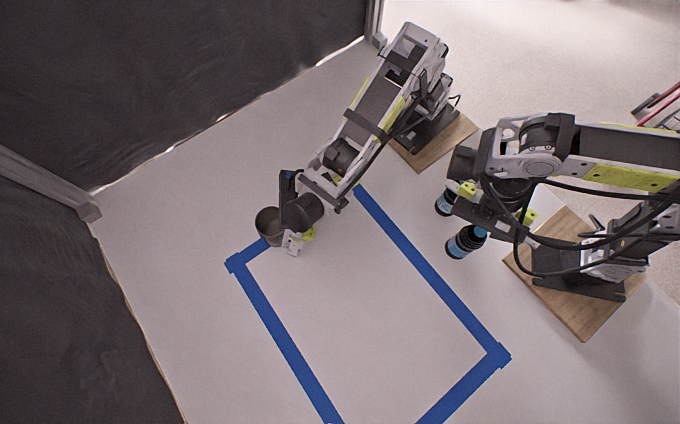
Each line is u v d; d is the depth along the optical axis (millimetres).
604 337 724
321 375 702
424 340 726
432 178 880
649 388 685
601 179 410
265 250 809
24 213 641
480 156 480
